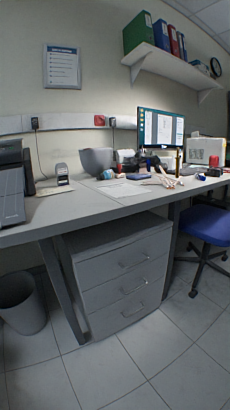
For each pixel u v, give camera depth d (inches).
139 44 32.18
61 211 15.97
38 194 22.73
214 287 34.85
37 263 43.34
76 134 40.04
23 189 16.04
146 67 41.84
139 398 14.27
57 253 45.98
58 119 35.89
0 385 13.61
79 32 30.91
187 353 20.63
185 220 35.86
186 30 47.42
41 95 32.66
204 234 30.15
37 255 42.80
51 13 25.29
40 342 23.74
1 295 26.52
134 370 19.07
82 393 15.17
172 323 27.57
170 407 12.15
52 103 34.61
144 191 21.62
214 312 27.90
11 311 20.81
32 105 32.39
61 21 27.48
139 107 38.62
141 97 46.48
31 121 31.38
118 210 16.21
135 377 17.82
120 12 33.26
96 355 22.10
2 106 28.90
